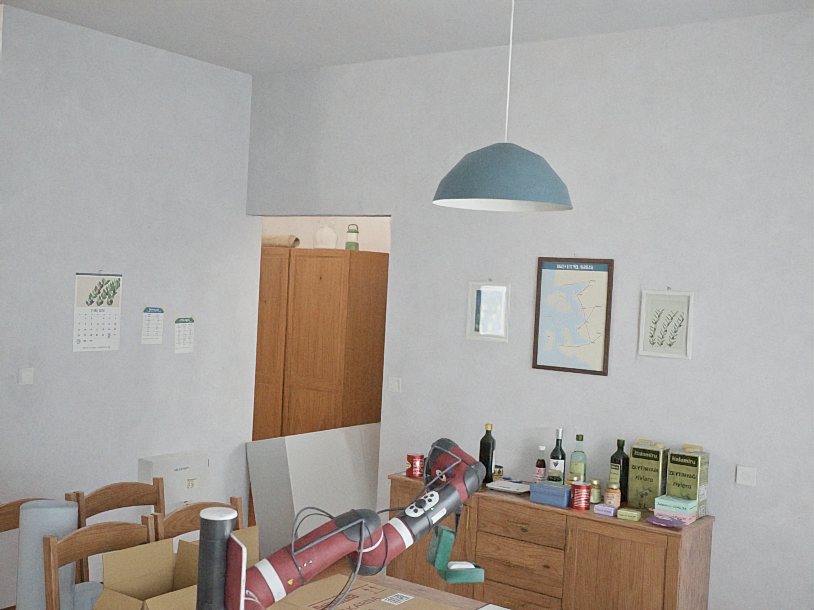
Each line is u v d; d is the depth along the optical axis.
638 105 4.532
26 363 4.864
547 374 4.798
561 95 4.768
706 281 4.334
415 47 5.105
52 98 4.900
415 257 5.280
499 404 4.959
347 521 2.462
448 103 5.163
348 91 5.572
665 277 4.446
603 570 4.160
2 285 4.733
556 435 4.650
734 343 4.257
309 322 7.555
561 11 4.306
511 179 2.539
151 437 5.542
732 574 4.252
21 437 4.864
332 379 7.410
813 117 4.072
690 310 4.359
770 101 4.177
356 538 2.441
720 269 4.297
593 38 4.670
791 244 4.120
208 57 5.597
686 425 4.381
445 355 5.158
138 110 5.339
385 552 2.577
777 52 4.162
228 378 6.012
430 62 5.235
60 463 5.058
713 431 4.308
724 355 4.283
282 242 7.955
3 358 4.760
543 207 2.857
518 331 4.898
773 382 4.158
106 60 5.151
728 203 4.279
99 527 3.374
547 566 4.311
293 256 7.659
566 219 4.745
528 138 4.875
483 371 5.017
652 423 4.476
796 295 4.106
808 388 4.073
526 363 4.869
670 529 3.997
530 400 4.853
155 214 5.476
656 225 4.474
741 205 4.246
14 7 4.703
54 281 4.969
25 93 4.777
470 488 2.735
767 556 4.165
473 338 5.037
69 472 5.106
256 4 4.442
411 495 4.763
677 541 3.962
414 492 4.744
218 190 5.856
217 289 5.895
